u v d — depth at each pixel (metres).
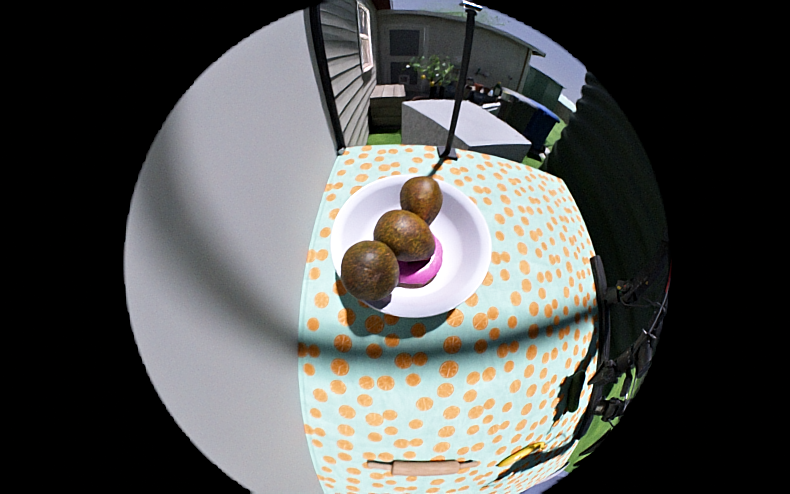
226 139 0.094
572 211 0.421
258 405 0.135
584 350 0.254
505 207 0.406
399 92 1.572
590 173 0.590
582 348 0.258
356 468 0.184
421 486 0.154
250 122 0.120
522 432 0.198
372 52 1.255
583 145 0.586
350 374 0.278
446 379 0.273
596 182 0.552
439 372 0.279
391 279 0.195
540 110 1.239
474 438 0.214
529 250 0.362
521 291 0.328
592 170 0.561
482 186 0.430
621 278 0.452
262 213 0.202
